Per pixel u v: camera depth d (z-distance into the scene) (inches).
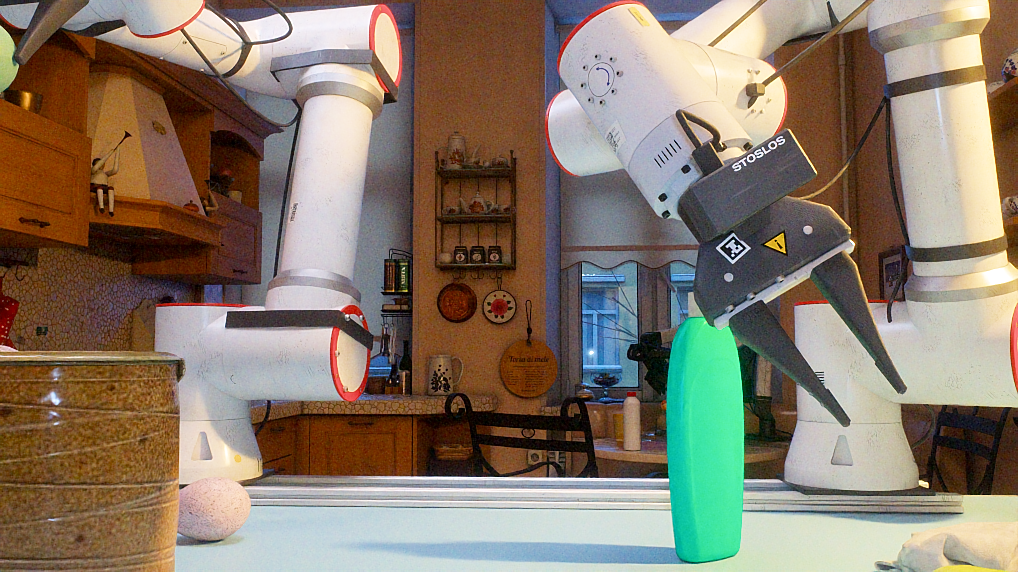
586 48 24.87
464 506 41.12
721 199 20.05
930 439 123.94
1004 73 96.21
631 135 23.89
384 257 192.54
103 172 116.00
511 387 174.04
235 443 43.09
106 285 141.48
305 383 41.63
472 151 180.16
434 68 182.20
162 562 24.40
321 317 41.55
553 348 183.21
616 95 24.18
